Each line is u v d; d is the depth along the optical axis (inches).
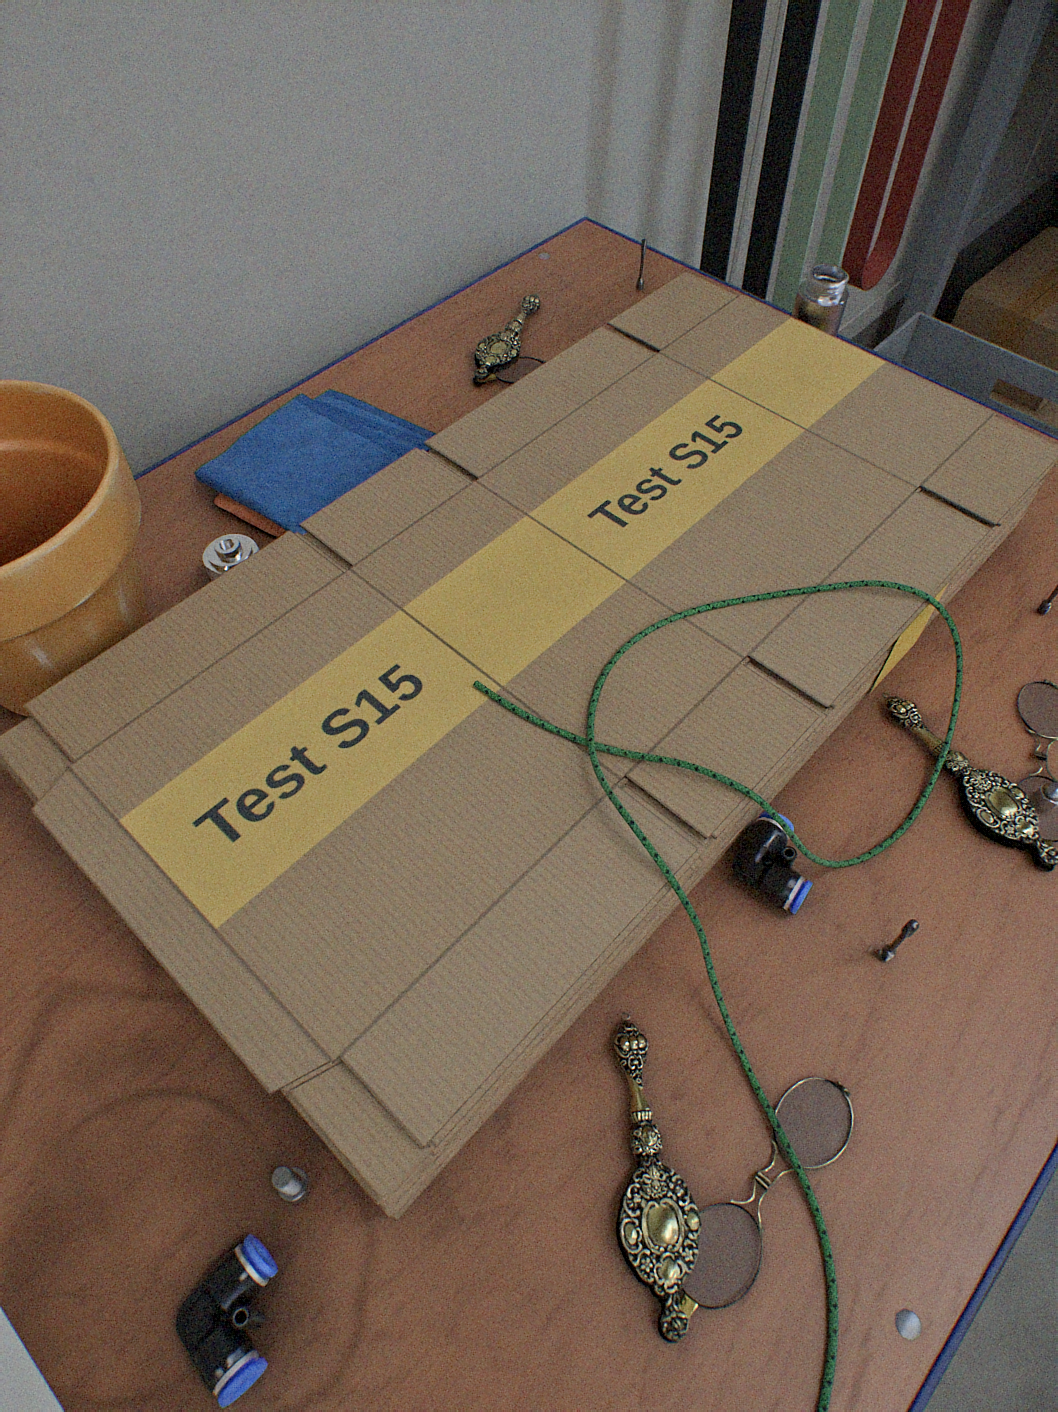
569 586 17.92
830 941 16.32
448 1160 14.20
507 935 13.87
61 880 17.07
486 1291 13.34
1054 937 16.34
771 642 17.09
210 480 22.18
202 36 20.59
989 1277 13.38
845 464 19.91
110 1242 13.72
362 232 26.85
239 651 17.04
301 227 25.25
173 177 21.90
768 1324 13.09
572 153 31.45
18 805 17.98
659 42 31.50
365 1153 12.29
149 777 15.49
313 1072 12.81
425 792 15.30
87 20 18.79
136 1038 15.42
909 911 16.63
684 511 19.11
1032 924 16.48
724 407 21.05
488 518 19.02
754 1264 13.51
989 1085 14.92
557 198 32.19
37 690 17.77
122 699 16.42
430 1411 12.55
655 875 14.42
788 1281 13.39
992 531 18.81
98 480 18.13
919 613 17.56
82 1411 12.57
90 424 17.19
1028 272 61.77
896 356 54.32
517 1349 12.94
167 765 15.63
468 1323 13.12
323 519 19.03
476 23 25.68
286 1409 12.57
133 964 16.14
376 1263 13.54
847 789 18.09
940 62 40.11
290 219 24.86
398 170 26.55
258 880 14.41
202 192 22.63
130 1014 15.65
